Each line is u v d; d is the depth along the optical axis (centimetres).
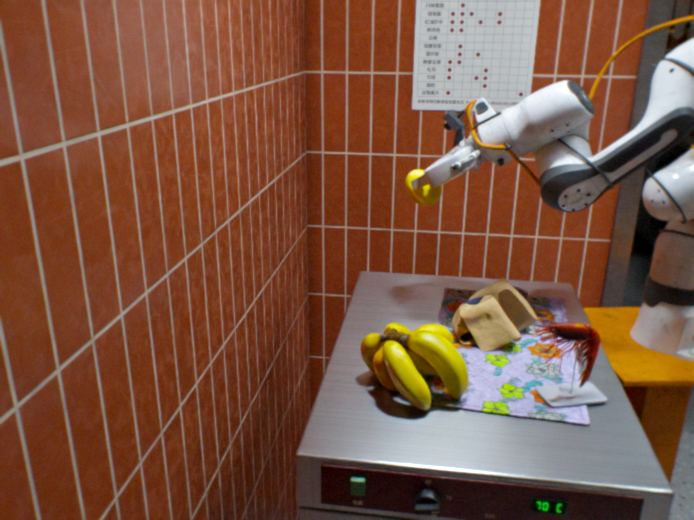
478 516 81.0
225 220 109.4
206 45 96.1
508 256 175.2
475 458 81.8
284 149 148.4
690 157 118.5
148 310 81.4
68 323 63.5
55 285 60.9
